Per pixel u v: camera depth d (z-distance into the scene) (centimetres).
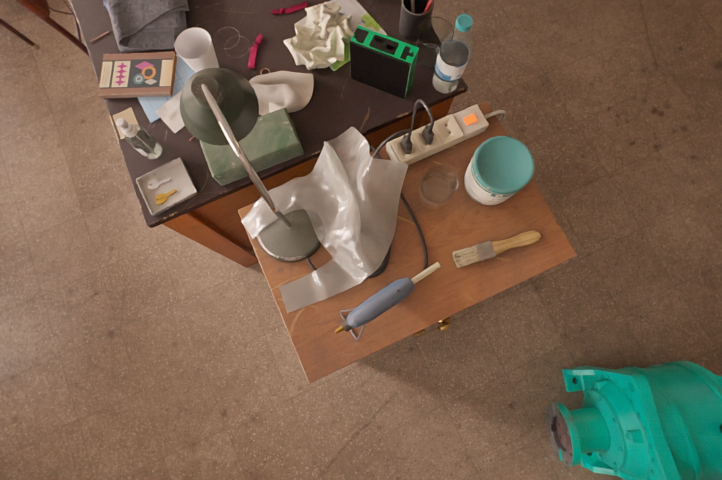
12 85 191.8
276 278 91.9
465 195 95.3
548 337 163.3
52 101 189.8
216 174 93.0
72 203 178.7
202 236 118.4
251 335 165.4
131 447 157.0
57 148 184.5
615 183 176.5
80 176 181.4
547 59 189.8
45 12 123.0
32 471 156.1
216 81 59.3
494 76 188.3
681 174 176.9
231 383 161.6
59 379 162.9
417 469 153.9
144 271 171.7
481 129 95.8
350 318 76.2
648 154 179.1
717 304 164.9
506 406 158.1
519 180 84.5
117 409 160.1
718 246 169.9
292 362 162.9
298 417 158.6
